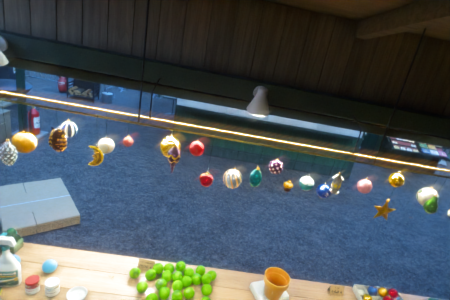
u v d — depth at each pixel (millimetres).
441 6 736
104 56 1159
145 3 1159
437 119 1277
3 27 1177
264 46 1223
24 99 4865
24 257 1650
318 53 1237
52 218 3151
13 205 3230
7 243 1396
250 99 1229
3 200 3275
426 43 1232
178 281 1621
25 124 5001
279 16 1185
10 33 1136
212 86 1208
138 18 1177
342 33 1212
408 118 1272
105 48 1213
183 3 1161
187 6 1165
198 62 1239
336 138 5669
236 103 1341
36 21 1172
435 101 1319
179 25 1188
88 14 1168
